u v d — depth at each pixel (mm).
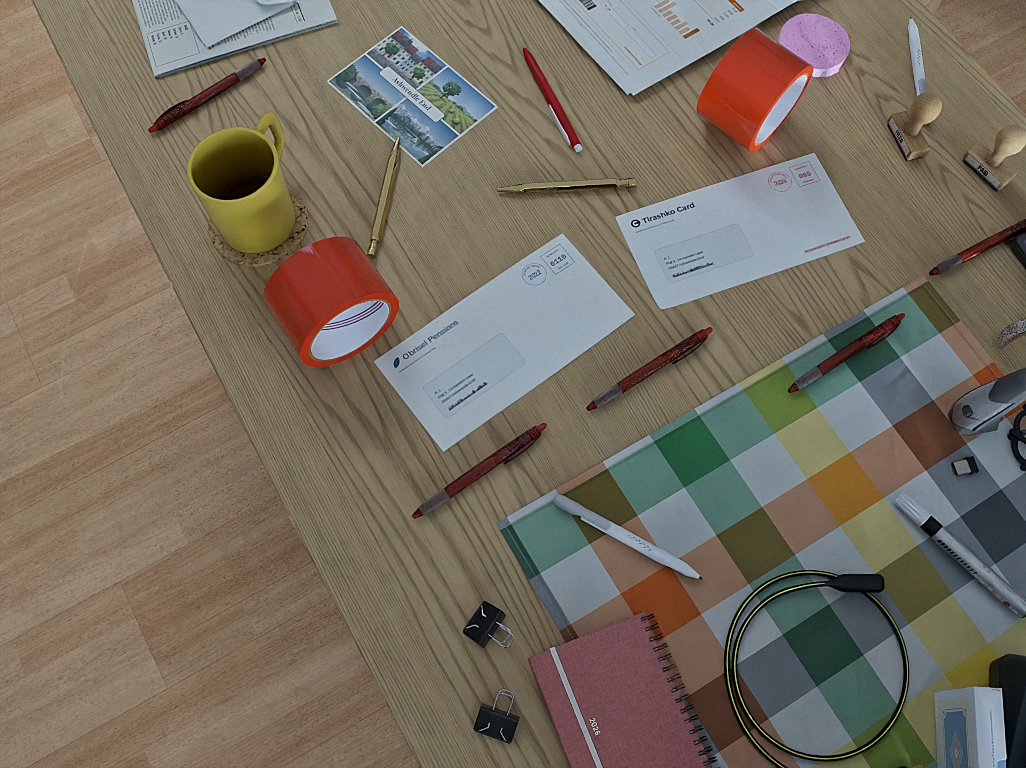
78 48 989
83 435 1607
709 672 768
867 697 762
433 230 913
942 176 943
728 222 919
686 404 852
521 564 798
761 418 847
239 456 1597
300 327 785
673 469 829
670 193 931
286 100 966
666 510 816
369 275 802
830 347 873
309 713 1451
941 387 860
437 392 852
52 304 1695
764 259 905
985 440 842
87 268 1722
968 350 874
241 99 966
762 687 764
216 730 1440
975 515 817
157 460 1593
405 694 760
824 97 976
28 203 1771
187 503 1567
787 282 898
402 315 880
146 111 960
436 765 741
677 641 777
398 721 753
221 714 1448
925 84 971
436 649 773
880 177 942
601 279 896
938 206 931
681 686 764
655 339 875
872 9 1020
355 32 999
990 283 900
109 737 1433
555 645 775
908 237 917
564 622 781
